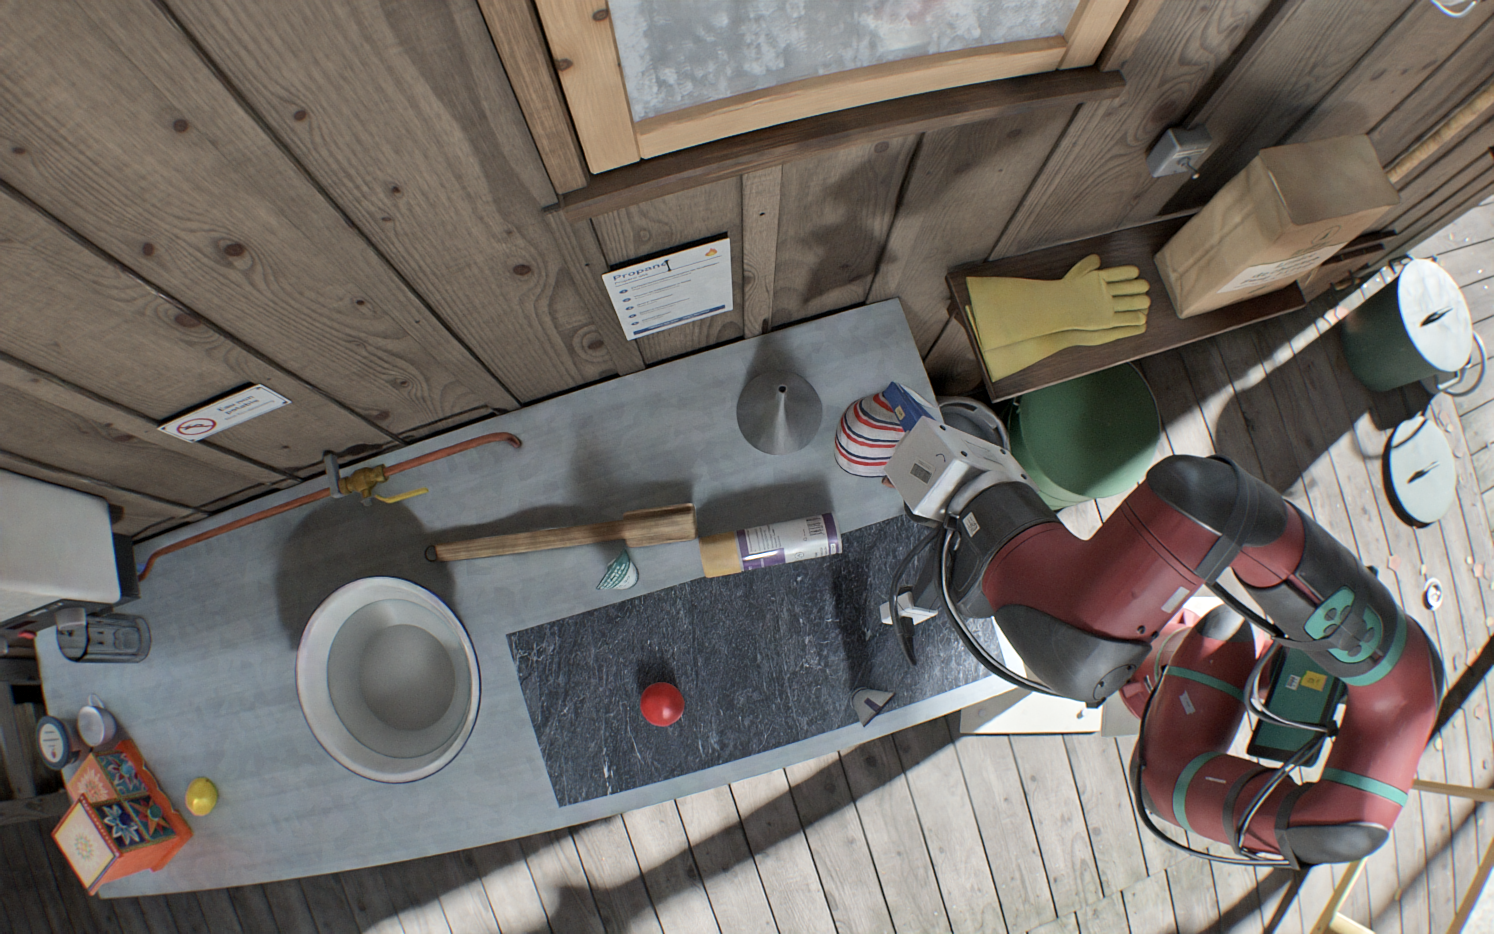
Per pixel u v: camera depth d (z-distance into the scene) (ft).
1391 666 1.985
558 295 3.131
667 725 3.873
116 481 3.179
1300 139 3.436
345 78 1.623
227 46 1.360
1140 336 4.043
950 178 3.127
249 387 2.834
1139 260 4.117
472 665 3.603
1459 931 4.248
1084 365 4.013
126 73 1.273
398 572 3.991
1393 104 3.245
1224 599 2.059
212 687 3.870
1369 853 1.996
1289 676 3.114
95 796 3.371
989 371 3.990
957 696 3.900
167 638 3.910
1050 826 6.714
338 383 3.181
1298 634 1.943
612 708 3.885
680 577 3.996
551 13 1.661
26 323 1.843
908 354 4.187
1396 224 5.711
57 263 1.659
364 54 1.576
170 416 2.836
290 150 1.773
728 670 3.919
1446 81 3.035
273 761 3.810
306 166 1.860
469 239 2.519
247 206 1.903
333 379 3.128
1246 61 2.509
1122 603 1.815
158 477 3.341
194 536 3.765
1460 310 6.335
